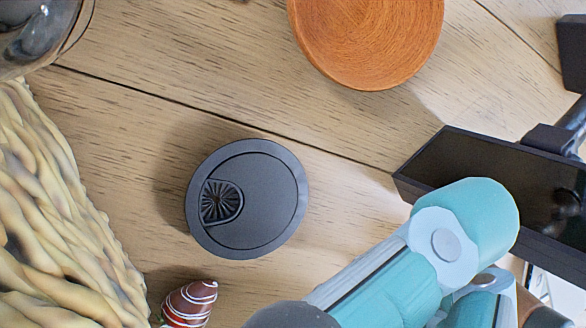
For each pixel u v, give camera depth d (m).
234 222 0.304
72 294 0.152
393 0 0.301
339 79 0.268
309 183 0.344
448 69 0.363
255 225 0.312
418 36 0.296
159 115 0.282
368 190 0.369
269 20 0.290
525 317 0.350
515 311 0.087
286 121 0.320
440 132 0.375
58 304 0.146
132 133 0.278
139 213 0.298
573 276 0.222
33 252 0.138
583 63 0.386
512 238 0.085
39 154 0.187
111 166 0.279
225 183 0.293
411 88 0.354
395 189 0.381
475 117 0.394
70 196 0.217
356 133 0.347
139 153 0.285
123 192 0.288
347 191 0.361
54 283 0.144
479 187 0.086
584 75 0.393
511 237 0.084
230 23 0.281
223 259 0.336
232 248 0.313
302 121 0.325
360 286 0.066
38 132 0.211
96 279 0.197
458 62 0.365
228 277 0.343
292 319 0.059
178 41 0.271
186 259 0.323
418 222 0.076
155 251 0.311
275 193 0.310
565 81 0.425
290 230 0.326
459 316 0.080
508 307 0.080
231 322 0.359
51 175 0.191
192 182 0.284
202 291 0.311
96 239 0.223
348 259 0.386
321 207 0.356
